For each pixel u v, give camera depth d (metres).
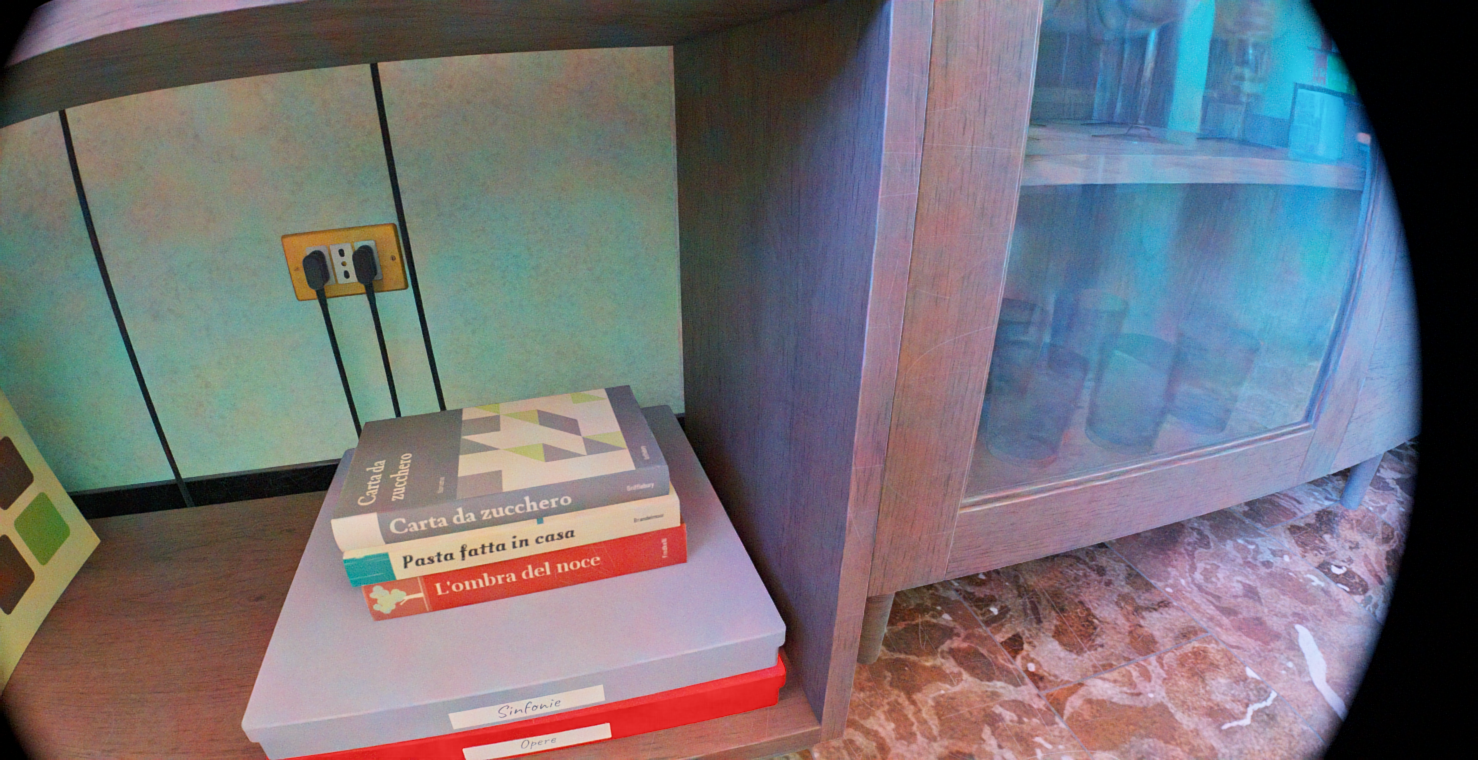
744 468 0.505
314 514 0.627
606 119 0.651
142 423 0.672
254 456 0.719
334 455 0.740
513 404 0.499
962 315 0.350
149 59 0.264
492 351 0.729
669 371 0.788
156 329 0.635
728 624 0.394
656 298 0.744
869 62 0.248
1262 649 0.506
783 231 0.363
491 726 0.371
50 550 0.513
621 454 0.426
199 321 0.643
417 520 0.380
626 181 0.681
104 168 0.560
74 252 0.583
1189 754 0.428
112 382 0.646
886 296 0.277
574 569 0.423
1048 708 0.483
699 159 0.520
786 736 0.397
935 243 0.328
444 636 0.391
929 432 0.380
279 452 0.724
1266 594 0.565
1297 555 0.608
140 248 0.599
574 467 0.413
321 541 0.478
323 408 0.714
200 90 0.555
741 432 0.500
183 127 0.564
